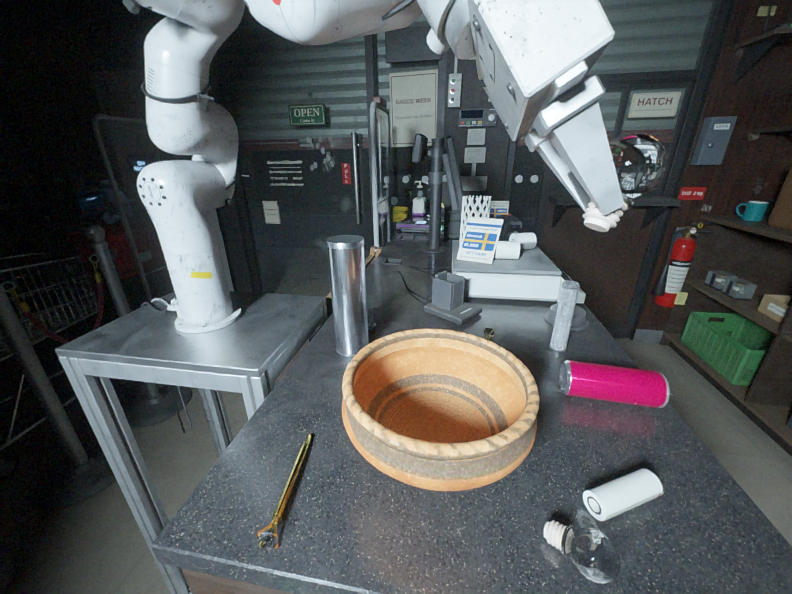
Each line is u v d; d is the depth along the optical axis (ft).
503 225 4.684
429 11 0.682
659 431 1.475
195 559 1.051
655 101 6.157
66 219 9.486
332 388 1.781
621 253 7.222
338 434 1.486
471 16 0.588
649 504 1.171
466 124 6.566
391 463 0.990
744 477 4.473
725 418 5.462
